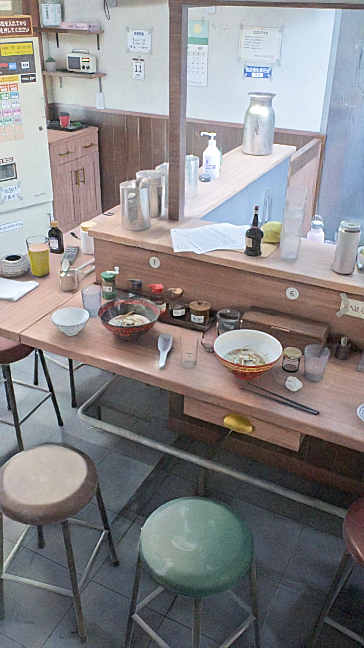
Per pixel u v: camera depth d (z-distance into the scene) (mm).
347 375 1777
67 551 1729
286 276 1885
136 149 4734
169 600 2021
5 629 1923
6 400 2880
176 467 2579
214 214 2571
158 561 1519
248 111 3088
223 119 4290
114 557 2105
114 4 4274
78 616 1836
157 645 1883
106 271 2178
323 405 1648
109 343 1918
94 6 4363
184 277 2089
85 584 2071
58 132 4588
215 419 1742
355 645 1891
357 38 3662
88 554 2180
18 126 3794
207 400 1709
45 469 1793
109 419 2858
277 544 2230
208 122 4347
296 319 1905
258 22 3887
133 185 2189
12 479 1757
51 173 4422
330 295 1860
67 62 4531
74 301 2169
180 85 2014
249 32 3937
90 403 2656
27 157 3923
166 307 2127
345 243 1806
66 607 1993
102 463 2595
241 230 2167
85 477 1770
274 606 2006
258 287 1968
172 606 2002
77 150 4627
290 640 1903
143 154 4724
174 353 1871
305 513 2363
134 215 2131
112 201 5068
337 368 1809
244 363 1758
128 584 2073
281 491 2209
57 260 2489
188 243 2057
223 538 1579
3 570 1863
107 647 1875
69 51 4622
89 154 4783
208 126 4367
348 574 1991
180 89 2020
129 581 2083
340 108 3888
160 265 2114
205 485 2403
